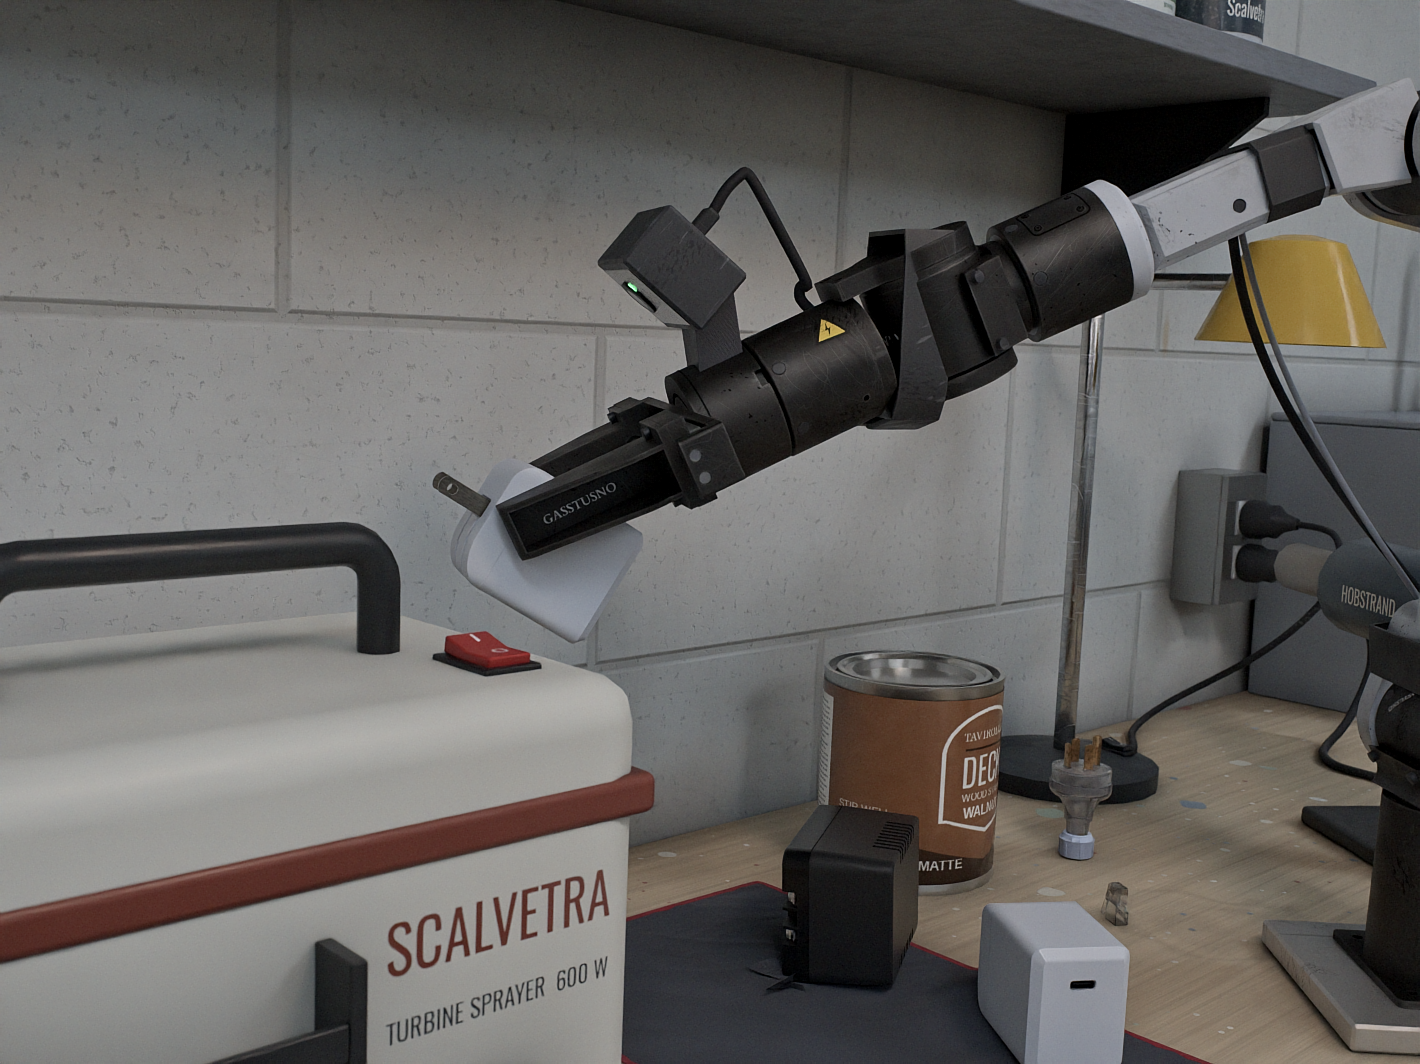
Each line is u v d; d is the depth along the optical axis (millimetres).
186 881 423
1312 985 760
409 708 481
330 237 774
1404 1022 712
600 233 890
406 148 798
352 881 461
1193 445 1371
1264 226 1411
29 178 673
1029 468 1206
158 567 489
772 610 1026
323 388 782
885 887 739
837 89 1009
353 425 796
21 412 682
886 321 693
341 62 767
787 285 999
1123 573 1317
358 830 460
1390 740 768
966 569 1166
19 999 397
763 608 1020
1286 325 952
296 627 592
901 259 677
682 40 915
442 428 833
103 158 694
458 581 852
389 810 467
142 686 487
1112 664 1323
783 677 1041
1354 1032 708
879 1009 733
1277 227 1427
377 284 796
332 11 761
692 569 972
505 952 504
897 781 883
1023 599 1221
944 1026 710
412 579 831
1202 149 1101
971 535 1165
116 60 692
